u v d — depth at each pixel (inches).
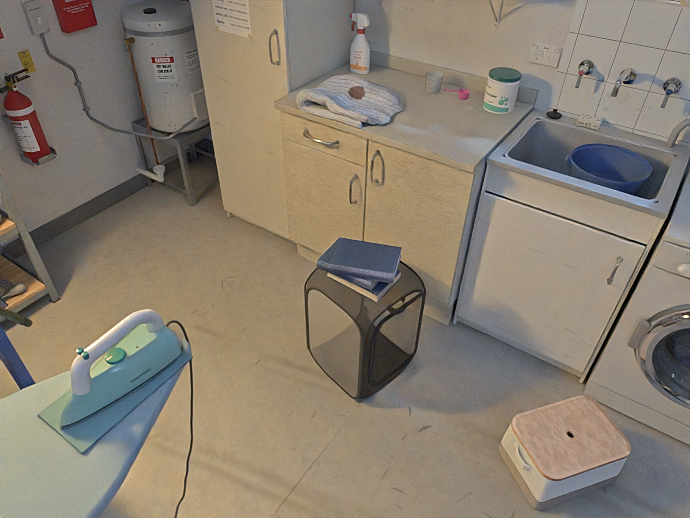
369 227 91.32
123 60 114.11
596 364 83.03
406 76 95.40
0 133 98.88
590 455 69.13
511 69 82.85
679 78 73.30
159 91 110.40
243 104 97.68
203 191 130.38
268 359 90.71
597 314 77.53
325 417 82.13
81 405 41.30
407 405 83.88
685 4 68.74
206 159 142.28
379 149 80.88
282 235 112.51
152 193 129.56
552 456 68.99
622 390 79.66
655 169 77.75
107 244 114.32
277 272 107.76
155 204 125.97
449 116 83.04
